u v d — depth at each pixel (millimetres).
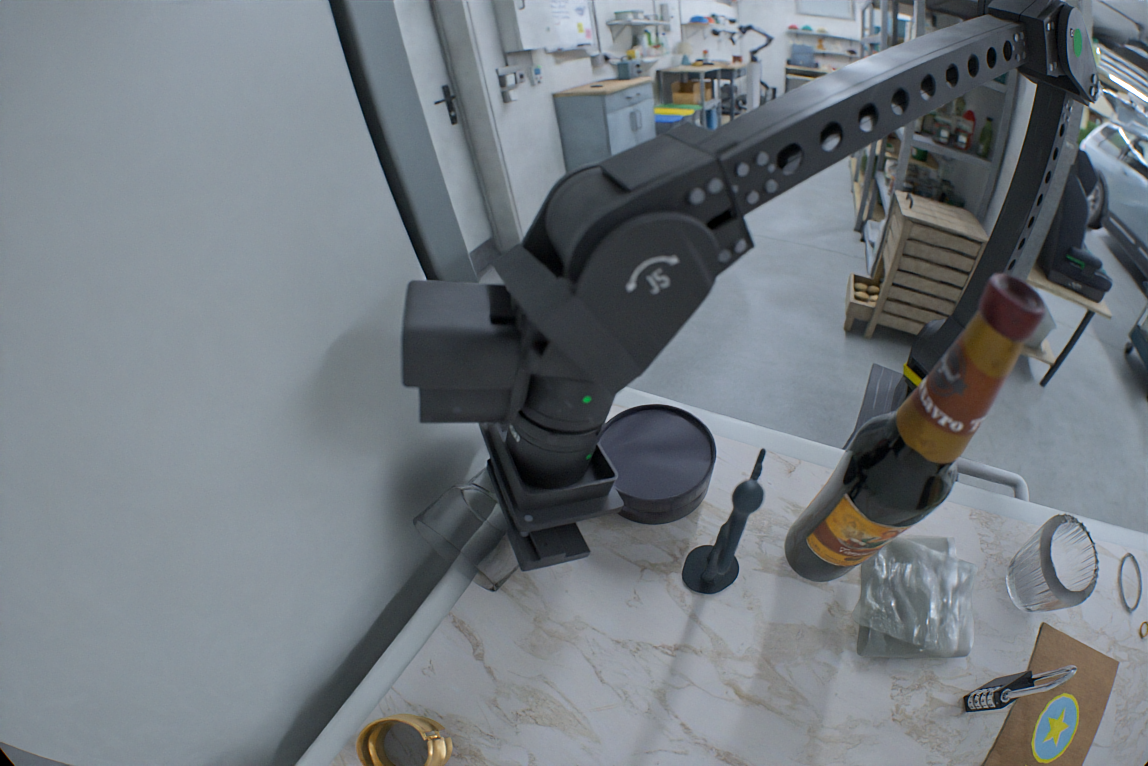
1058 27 78
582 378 208
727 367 1595
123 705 87
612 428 361
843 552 217
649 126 2556
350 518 275
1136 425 837
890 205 1417
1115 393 1008
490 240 2366
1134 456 753
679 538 324
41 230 68
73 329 94
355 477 273
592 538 335
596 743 206
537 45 1676
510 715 227
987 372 113
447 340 171
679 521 335
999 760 91
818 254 2122
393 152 226
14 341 65
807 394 1439
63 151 64
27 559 62
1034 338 1200
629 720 218
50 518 81
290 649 229
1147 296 1390
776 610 263
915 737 148
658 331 175
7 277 57
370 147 209
